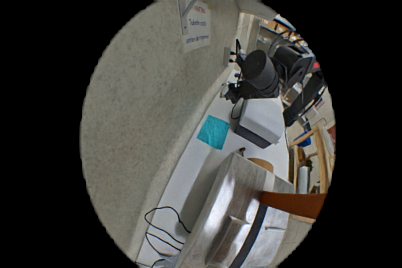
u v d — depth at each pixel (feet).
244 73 0.390
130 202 0.397
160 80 0.414
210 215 0.437
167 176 0.993
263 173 0.540
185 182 1.003
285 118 0.917
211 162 1.117
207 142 1.228
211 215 0.437
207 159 1.134
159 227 0.699
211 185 0.992
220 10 0.379
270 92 0.387
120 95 0.212
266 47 3.689
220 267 0.219
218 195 0.494
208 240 0.354
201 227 0.407
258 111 0.812
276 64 0.254
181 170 1.067
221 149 1.188
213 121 1.374
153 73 0.340
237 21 0.841
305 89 0.422
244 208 0.445
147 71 0.297
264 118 0.800
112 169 0.243
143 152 0.491
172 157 0.977
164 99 0.527
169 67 0.423
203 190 0.965
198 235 0.372
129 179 0.386
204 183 1.003
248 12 0.595
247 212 0.430
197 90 0.940
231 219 0.377
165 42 0.281
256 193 0.482
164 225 0.725
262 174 0.537
